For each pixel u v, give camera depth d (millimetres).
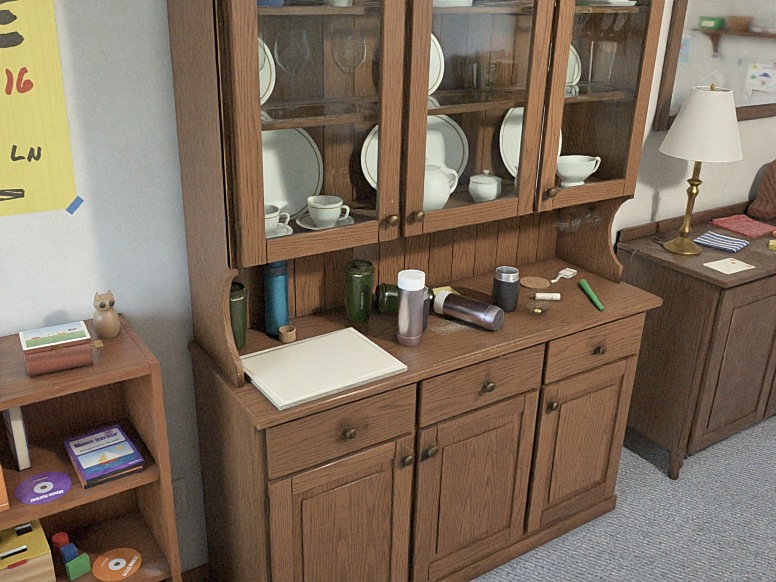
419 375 1941
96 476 1760
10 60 1619
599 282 2538
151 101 1811
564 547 2604
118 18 1709
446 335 2138
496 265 2599
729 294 2642
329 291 2250
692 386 2782
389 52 1731
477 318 2158
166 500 1834
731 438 3251
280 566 1943
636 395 3015
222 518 2139
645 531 2691
